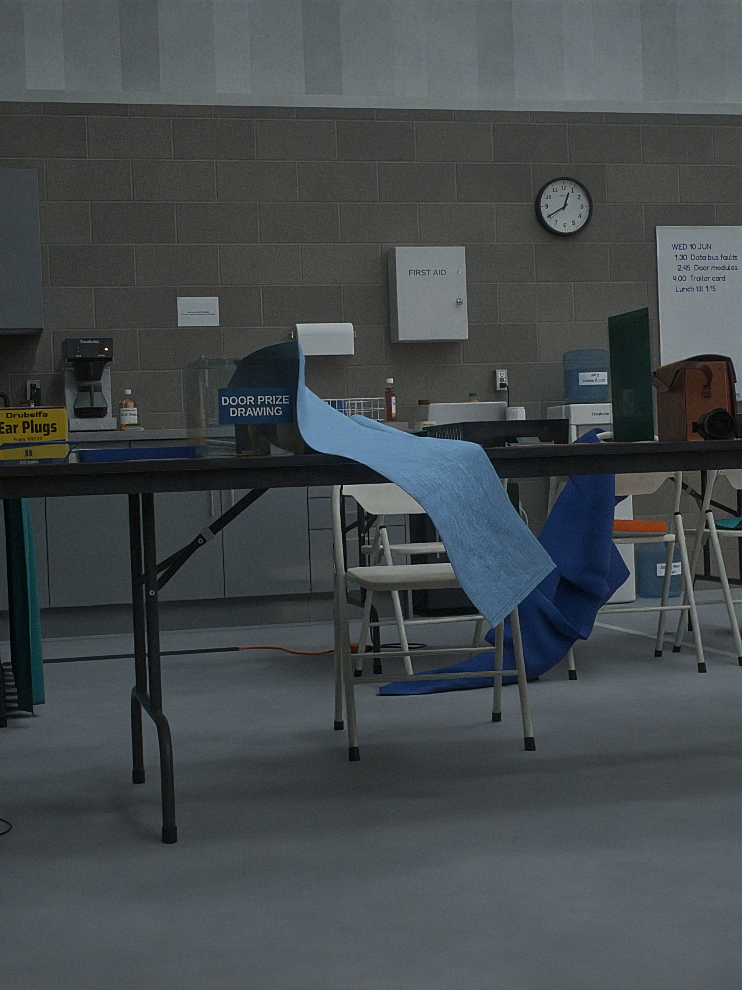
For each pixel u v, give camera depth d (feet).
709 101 27.440
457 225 26.000
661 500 26.907
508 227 26.212
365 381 25.644
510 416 19.051
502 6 26.561
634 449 10.461
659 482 17.285
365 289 25.633
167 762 9.925
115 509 22.768
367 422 10.868
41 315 23.332
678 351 26.919
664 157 26.874
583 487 16.822
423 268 25.348
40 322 23.329
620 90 27.199
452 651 13.854
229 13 25.481
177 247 24.895
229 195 25.087
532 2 26.647
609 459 10.531
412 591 24.873
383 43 26.030
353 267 25.582
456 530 10.048
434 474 9.993
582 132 26.514
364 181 25.616
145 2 25.134
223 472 9.908
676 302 26.904
